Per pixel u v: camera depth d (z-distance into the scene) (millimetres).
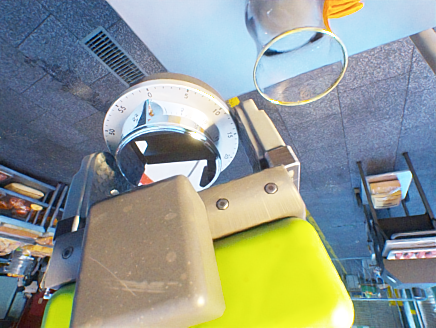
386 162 2140
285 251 66
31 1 1073
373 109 1573
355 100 1514
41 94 1613
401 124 1683
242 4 177
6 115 1833
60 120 1859
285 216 75
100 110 1734
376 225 1804
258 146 103
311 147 2002
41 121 1881
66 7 1094
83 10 1105
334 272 62
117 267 52
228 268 66
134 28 198
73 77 1470
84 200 108
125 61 1357
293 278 61
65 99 1647
